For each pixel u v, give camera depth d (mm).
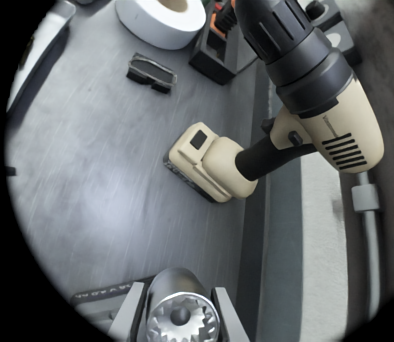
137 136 266
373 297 170
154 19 281
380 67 290
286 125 171
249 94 478
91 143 225
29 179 172
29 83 190
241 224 343
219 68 371
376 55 303
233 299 286
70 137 211
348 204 255
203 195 300
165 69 306
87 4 263
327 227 264
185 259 259
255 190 355
